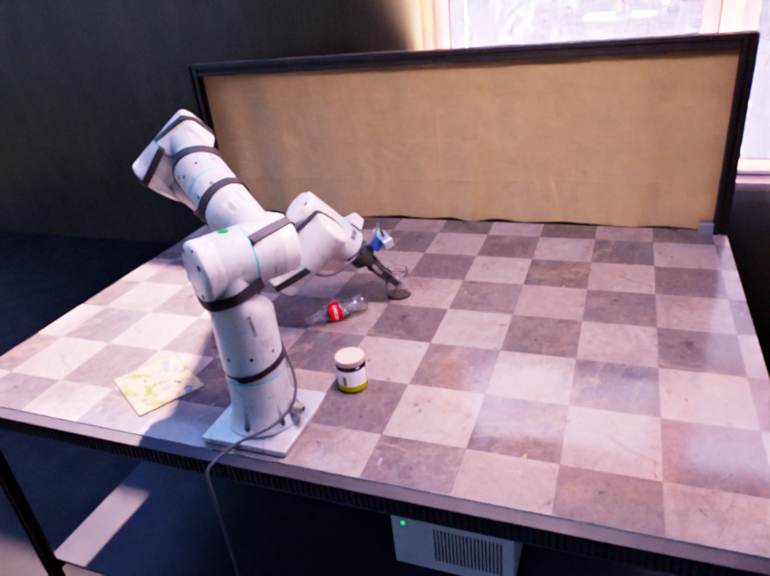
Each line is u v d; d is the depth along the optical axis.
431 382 1.389
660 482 1.065
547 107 1.980
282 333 1.649
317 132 2.303
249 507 1.979
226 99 2.364
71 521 2.318
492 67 1.987
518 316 1.608
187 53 3.984
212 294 1.095
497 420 1.252
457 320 1.621
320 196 2.434
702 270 1.733
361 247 1.632
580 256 1.890
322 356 1.529
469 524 1.066
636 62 1.823
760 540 0.942
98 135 4.577
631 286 1.692
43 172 4.967
